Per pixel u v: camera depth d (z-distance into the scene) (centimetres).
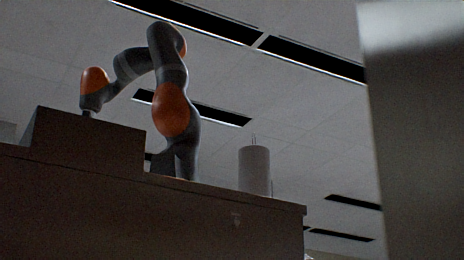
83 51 442.5
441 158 34.5
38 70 466.0
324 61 453.4
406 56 39.3
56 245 165.3
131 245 176.0
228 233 194.0
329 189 686.5
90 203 175.2
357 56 446.0
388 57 41.0
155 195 186.7
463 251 31.6
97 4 394.2
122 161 185.9
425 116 36.4
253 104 511.5
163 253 179.9
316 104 510.9
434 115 35.8
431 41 37.5
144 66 254.9
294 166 628.4
